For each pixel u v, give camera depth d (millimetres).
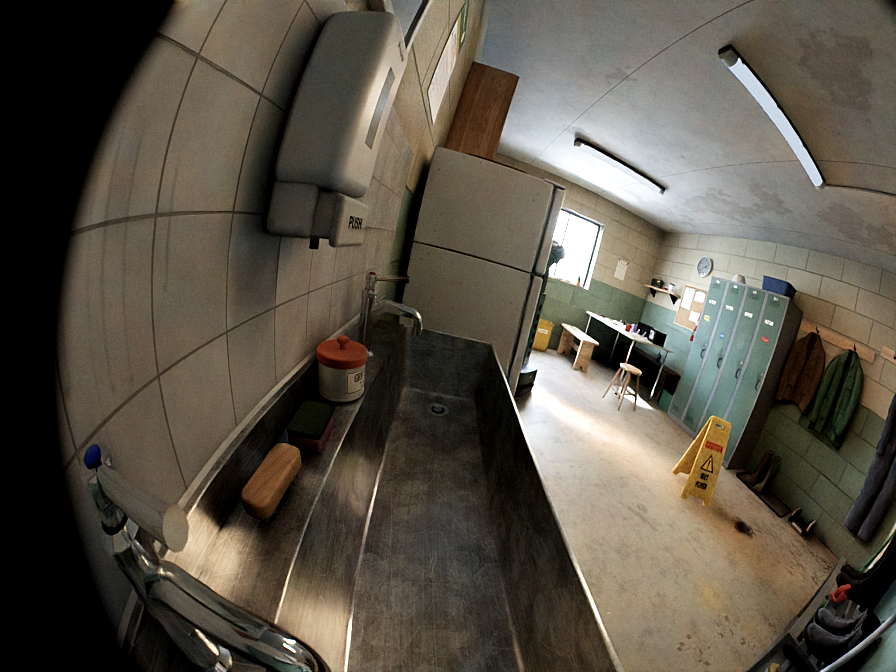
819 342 2093
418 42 427
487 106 1425
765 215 2304
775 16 427
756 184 1894
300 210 206
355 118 191
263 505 174
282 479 210
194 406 129
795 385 2395
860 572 615
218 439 166
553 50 1372
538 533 381
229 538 146
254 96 106
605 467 2195
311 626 176
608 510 1738
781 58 623
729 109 1248
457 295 1203
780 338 2347
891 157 493
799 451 2252
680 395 3609
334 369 389
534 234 1203
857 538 1353
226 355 176
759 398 2527
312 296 368
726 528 1798
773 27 490
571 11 976
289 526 201
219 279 147
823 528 1759
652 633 987
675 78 1240
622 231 4698
